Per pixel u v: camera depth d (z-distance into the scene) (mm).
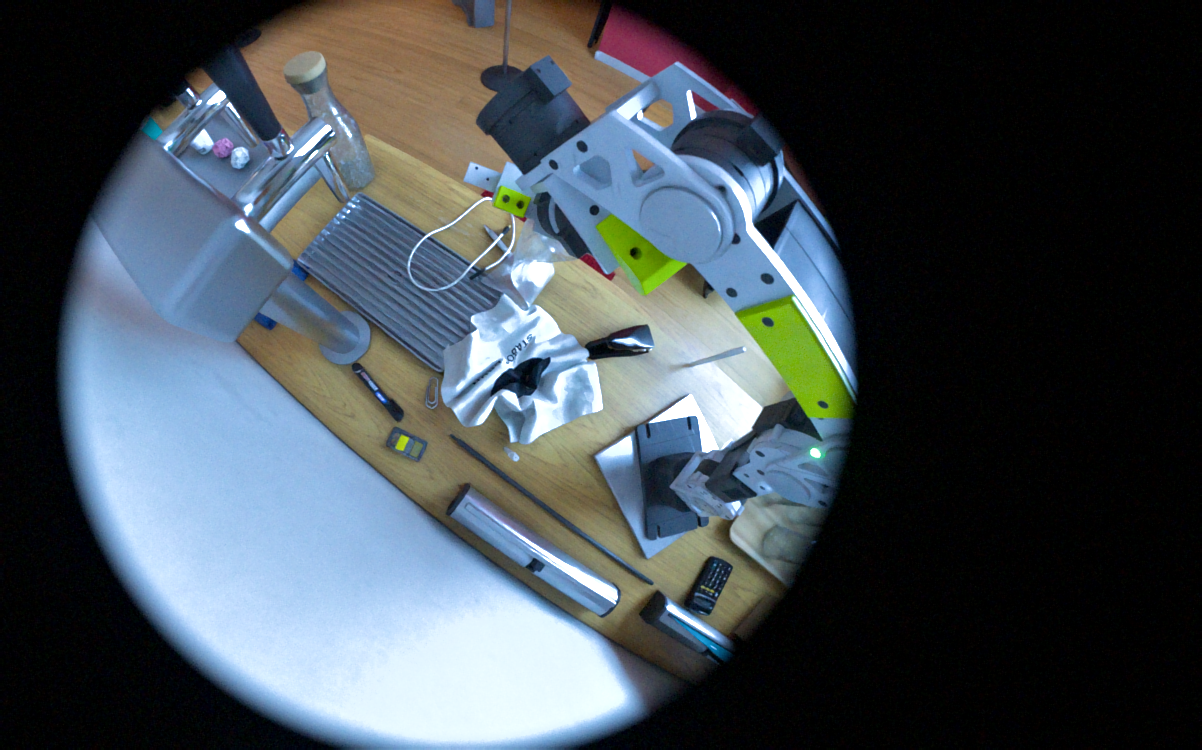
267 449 364
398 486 570
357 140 1750
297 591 207
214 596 152
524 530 517
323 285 637
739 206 109
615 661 422
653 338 588
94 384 206
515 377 562
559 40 1843
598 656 409
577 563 509
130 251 158
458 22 1918
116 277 391
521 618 399
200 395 344
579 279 612
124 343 290
